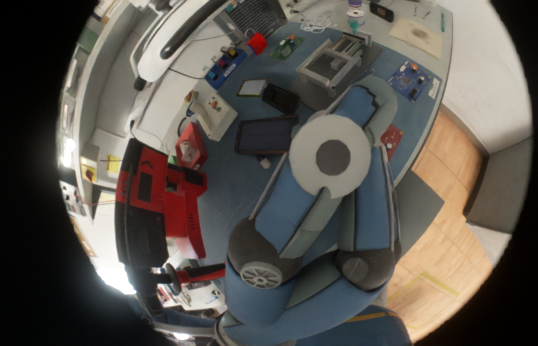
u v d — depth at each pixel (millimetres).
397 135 197
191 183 259
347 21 313
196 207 222
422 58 209
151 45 60
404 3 266
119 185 94
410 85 206
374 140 51
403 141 192
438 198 617
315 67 277
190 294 223
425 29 209
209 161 326
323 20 320
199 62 479
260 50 369
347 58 223
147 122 422
